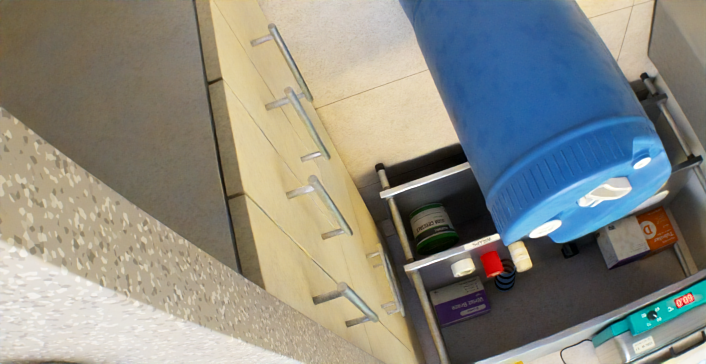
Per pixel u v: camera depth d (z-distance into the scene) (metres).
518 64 0.911
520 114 0.892
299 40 1.329
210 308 0.225
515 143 0.894
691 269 2.100
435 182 1.938
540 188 0.851
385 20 1.346
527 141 0.877
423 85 1.643
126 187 0.521
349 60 1.449
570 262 2.243
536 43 0.910
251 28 0.825
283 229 0.591
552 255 2.218
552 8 0.944
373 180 2.112
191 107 0.542
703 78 1.408
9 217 0.118
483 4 0.977
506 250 1.932
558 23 0.926
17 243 0.119
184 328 0.204
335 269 0.828
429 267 1.842
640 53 1.788
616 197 0.973
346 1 1.253
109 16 0.635
